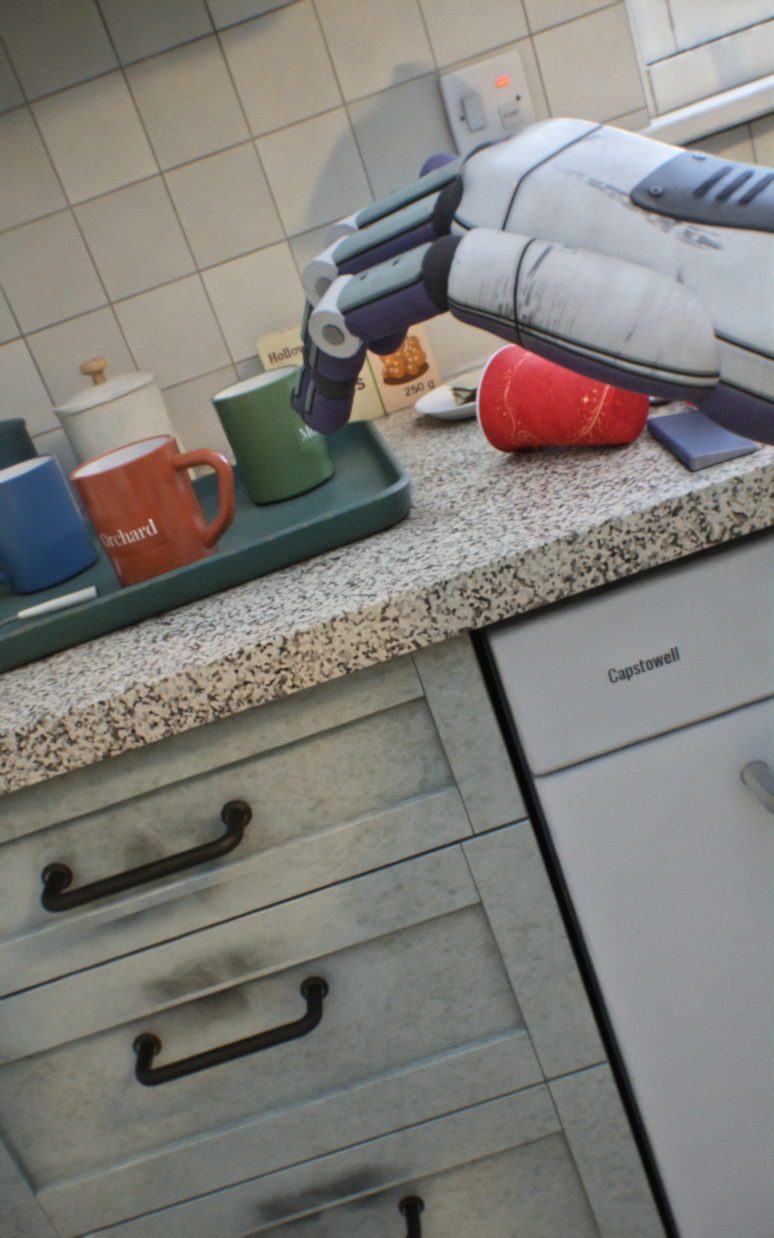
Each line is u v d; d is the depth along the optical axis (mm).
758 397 221
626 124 1151
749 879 785
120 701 674
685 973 811
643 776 747
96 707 674
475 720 722
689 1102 856
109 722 679
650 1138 868
